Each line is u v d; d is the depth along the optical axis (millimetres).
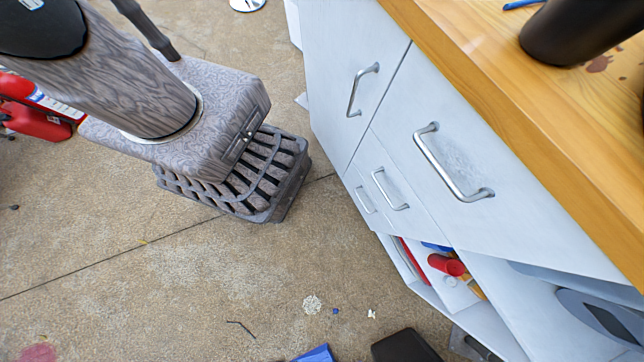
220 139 404
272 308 875
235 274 919
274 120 1159
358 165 605
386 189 489
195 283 911
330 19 351
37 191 1057
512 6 173
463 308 554
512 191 193
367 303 874
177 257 946
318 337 840
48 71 234
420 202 367
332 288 894
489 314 501
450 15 176
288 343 836
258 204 644
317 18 394
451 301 560
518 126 154
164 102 330
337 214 991
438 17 176
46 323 875
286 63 1284
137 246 964
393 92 287
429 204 341
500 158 188
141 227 991
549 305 339
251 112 459
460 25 173
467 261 363
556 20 135
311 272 915
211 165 408
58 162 1105
